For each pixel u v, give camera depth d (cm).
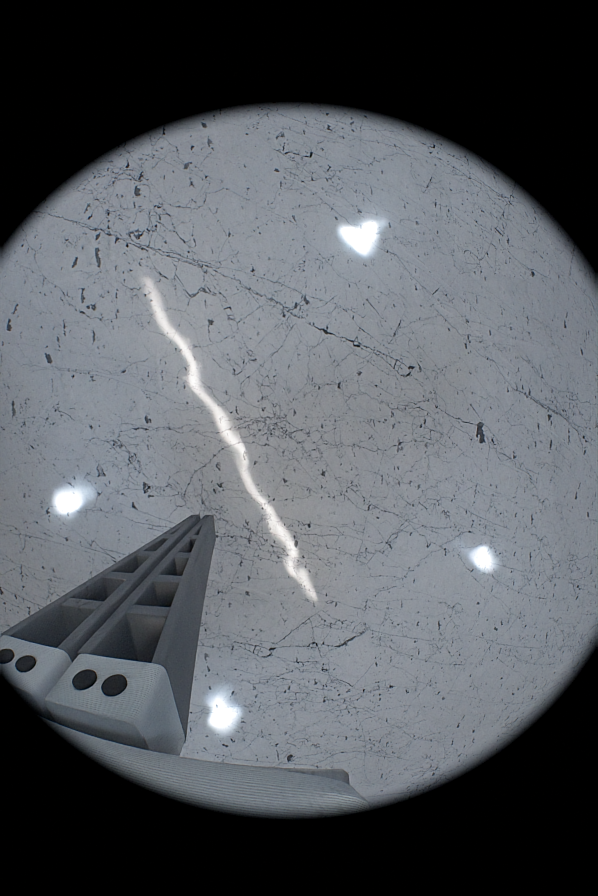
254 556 26.7
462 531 31.1
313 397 26.3
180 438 24.4
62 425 22.4
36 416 21.9
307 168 24.0
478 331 29.0
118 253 21.8
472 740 36.5
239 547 26.4
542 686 38.5
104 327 22.3
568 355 32.1
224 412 24.9
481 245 28.2
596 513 36.1
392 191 25.7
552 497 33.6
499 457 31.1
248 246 23.8
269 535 26.8
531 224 29.4
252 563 26.8
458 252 27.7
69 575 23.6
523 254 29.4
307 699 29.6
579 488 34.6
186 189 22.2
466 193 27.3
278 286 24.7
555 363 31.7
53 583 23.4
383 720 32.1
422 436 28.9
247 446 25.6
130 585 8.0
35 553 22.9
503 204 28.4
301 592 28.0
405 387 28.0
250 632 27.4
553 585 35.5
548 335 31.1
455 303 28.2
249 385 25.1
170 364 23.7
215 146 22.2
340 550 28.4
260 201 23.6
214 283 23.6
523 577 34.0
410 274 26.9
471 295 28.5
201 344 24.0
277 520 26.8
